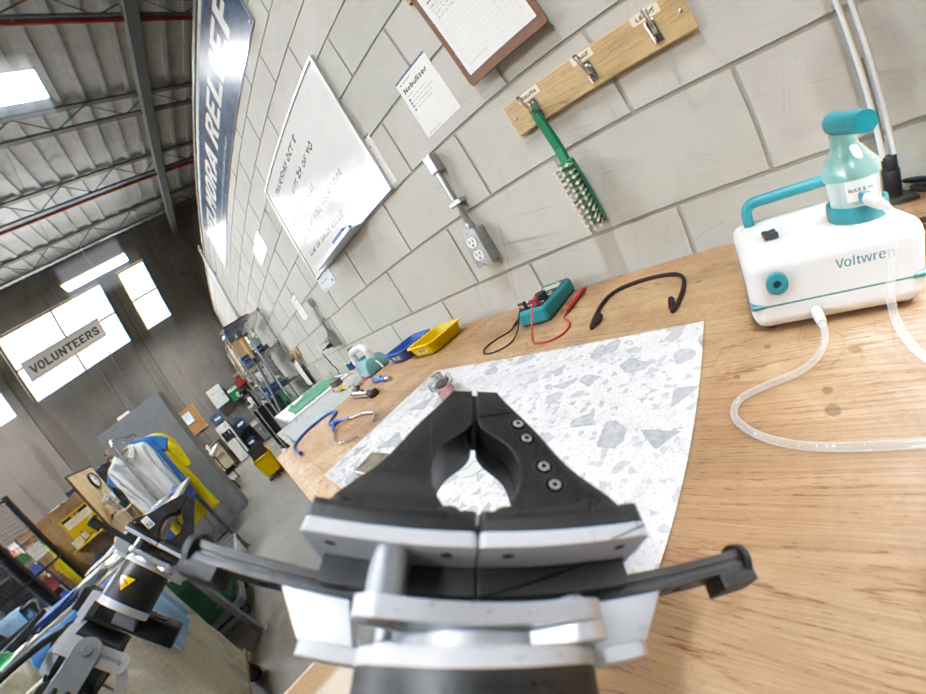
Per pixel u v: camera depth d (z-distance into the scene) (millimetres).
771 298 236
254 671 944
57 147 2302
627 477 230
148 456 1996
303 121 982
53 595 1510
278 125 1095
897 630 57
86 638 131
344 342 1868
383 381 965
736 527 143
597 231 675
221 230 2398
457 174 795
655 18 347
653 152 507
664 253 609
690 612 119
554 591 64
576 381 401
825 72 259
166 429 2748
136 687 484
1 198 2120
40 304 3462
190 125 3913
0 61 1223
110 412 4242
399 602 50
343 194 1092
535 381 462
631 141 519
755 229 281
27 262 3131
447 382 578
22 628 771
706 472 189
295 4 679
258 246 1958
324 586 64
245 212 1813
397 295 1265
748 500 151
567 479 93
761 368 230
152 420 2651
